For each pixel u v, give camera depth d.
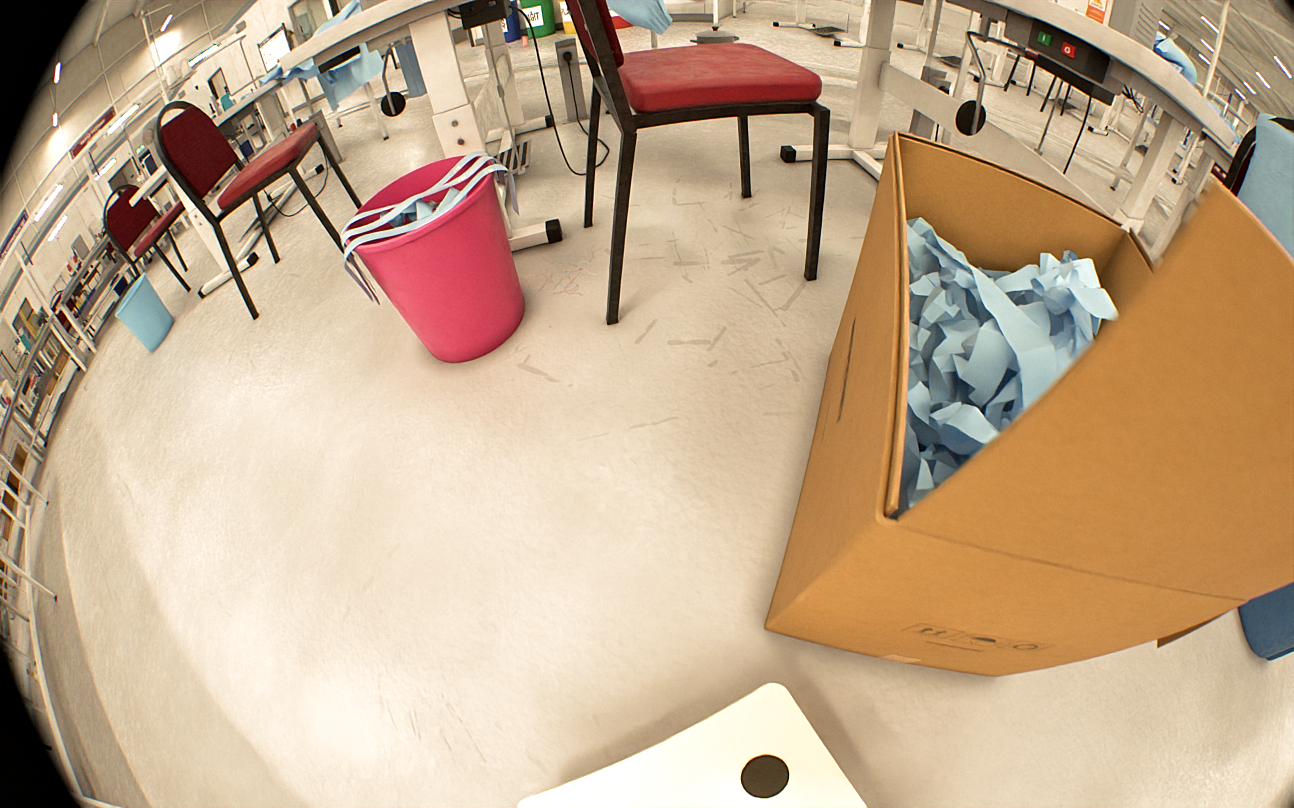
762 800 0.400
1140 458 0.095
